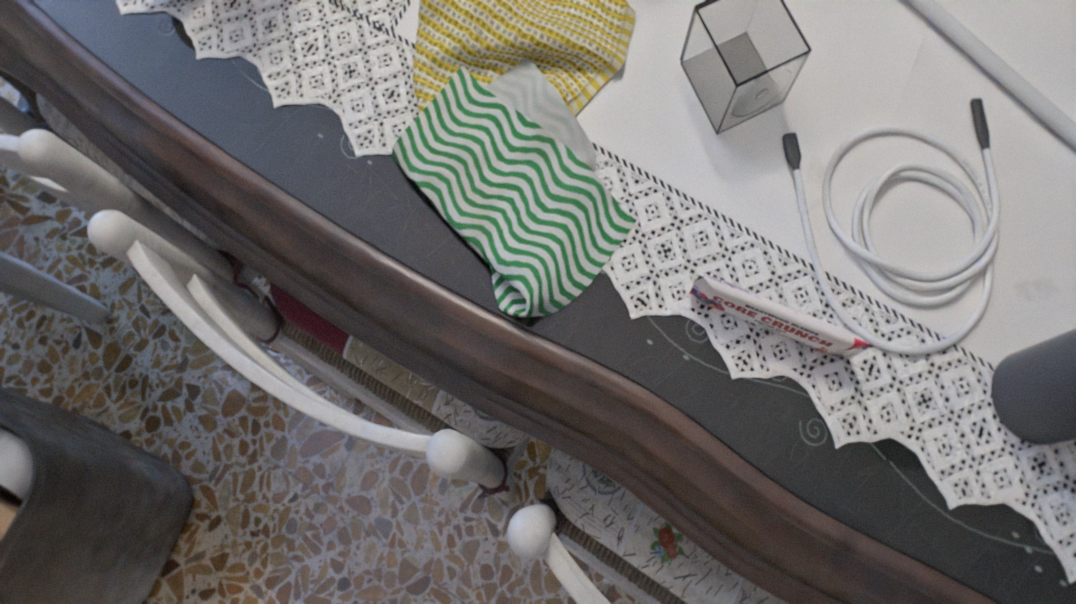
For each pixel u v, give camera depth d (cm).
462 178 64.5
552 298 60.9
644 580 87.7
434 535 132.7
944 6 70.3
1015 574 55.4
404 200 65.2
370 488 135.2
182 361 142.7
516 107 66.3
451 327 63.7
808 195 64.7
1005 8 70.1
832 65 68.6
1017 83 66.1
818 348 59.3
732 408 59.4
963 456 57.9
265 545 132.5
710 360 60.6
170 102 68.4
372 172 66.0
